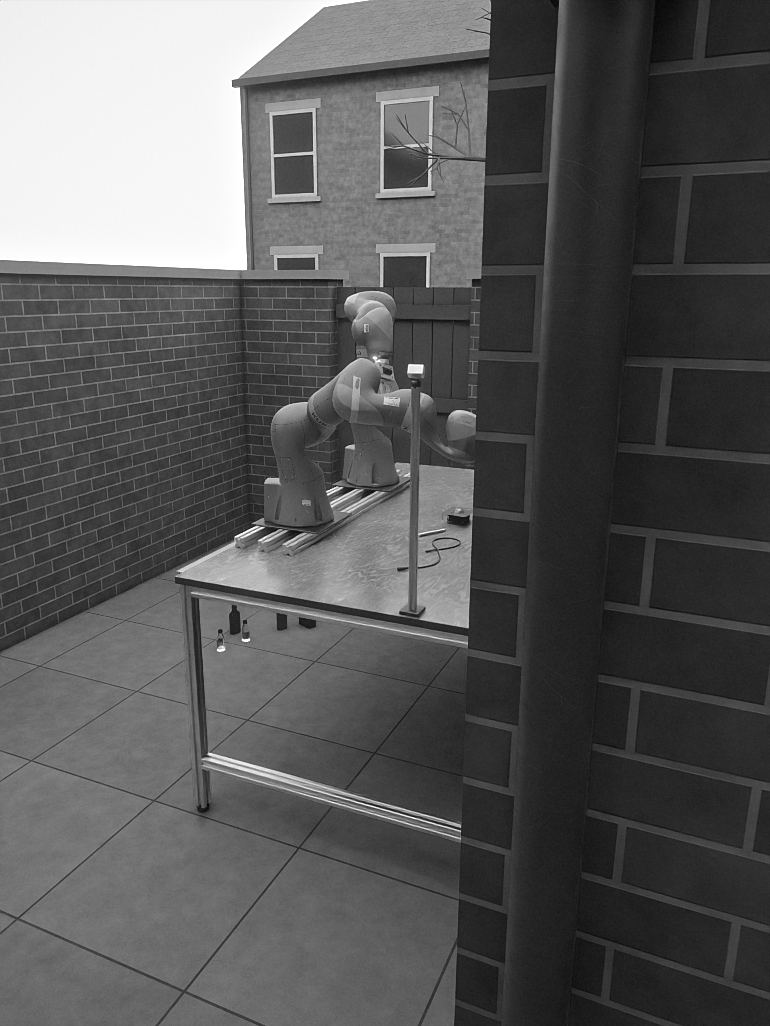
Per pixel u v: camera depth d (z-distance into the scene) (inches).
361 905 92.11
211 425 210.99
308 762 119.91
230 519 224.24
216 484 216.11
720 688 27.68
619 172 22.16
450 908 91.73
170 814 107.89
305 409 112.27
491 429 28.83
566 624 25.81
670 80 23.86
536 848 28.29
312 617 92.90
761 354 24.63
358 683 144.06
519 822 28.75
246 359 220.61
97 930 88.33
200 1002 79.48
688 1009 31.28
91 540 175.03
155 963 84.05
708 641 27.46
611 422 24.30
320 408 104.78
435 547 110.02
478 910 34.35
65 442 164.96
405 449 211.35
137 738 126.08
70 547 169.53
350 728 129.27
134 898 93.00
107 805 109.70
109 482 178.16
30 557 159.87
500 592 30.26
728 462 25.79
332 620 91.87
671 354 25.71
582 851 29.32
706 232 24.44
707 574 26.92
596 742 30.13
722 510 26.22
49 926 88.85
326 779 115.77
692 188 24.31
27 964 83.85
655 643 28.25
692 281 24.93
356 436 137.52
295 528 113.37
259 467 227.64
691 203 24.42
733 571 26.55
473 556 30.36
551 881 28.48
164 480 195.70
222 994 80.40
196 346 201.37
